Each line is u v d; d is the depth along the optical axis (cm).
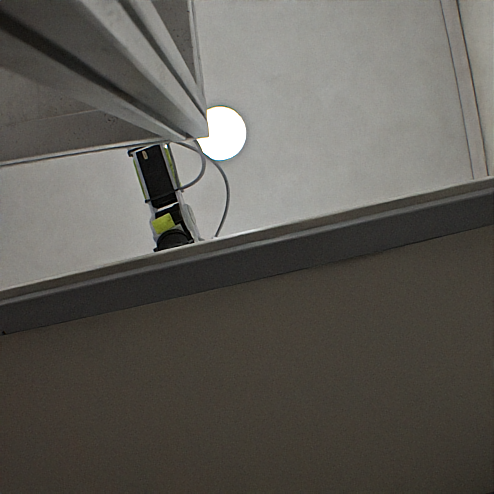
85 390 60.4
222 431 61.4
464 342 59.1
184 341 59.1
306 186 249.9
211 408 60.8
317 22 234.3
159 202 86.7
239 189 250.3
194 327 58.7
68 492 63.5
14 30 11.0
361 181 249.3
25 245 256.0
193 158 247.4
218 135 238.1
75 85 16.8
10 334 59.1
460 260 57.1
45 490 63.5
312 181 249.4
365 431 61.4
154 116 30.1
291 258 53.1
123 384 60.2
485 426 61.5
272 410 60.8
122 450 62.0
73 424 61.4
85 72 16.5
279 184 249.8
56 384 60.3
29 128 43.1
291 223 56.4
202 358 59.5
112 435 61.6
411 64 237.8
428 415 61.0
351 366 59.7
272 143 245.9
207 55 237.6
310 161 247.5
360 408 60.8
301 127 244.3
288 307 58.2
